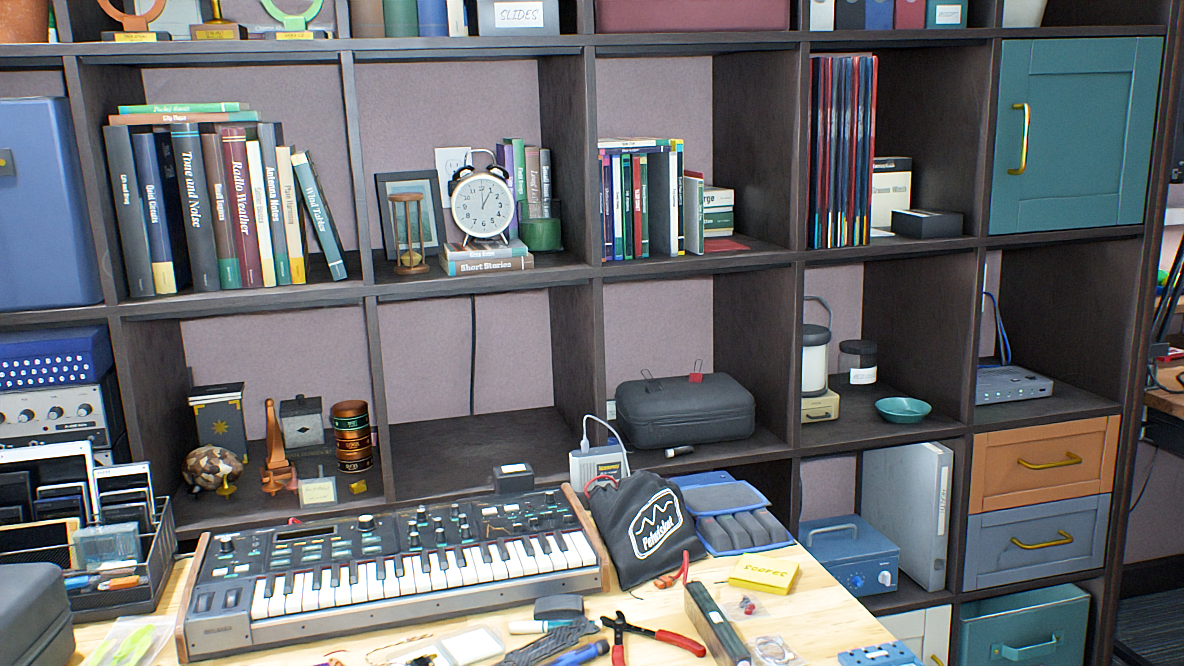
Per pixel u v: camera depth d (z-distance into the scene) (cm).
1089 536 183.6
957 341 169.0
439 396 186.4
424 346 183.2
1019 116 156.6
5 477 121.9
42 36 123.7
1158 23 161.4
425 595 112.1
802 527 187.6
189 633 105.4
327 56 127.9
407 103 171.6
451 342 184.4
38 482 125.1
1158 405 183.5
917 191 176.9
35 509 121.3
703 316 197.0
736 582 118.8
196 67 161.3
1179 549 248.6
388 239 156.4
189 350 172.1
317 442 165.7
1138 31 158.4
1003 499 175.3
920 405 176.2
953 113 163.9
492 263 142.8
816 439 164.9
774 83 154.0
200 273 134.7
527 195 164.9
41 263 124.5
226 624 106.3
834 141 151.1
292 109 166.8
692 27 139.6
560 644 105.8
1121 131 163.0
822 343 170.3
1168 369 200.2
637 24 137.4
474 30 141.6
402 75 170.2
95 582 115.9
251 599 109.8
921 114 173.3
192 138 130.3
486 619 113.5
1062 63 156.3
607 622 110.3
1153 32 159.2
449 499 146.7
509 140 165.6
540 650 105.1
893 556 177.6
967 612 225.1
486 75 174.0
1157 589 248.4
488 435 172.6
